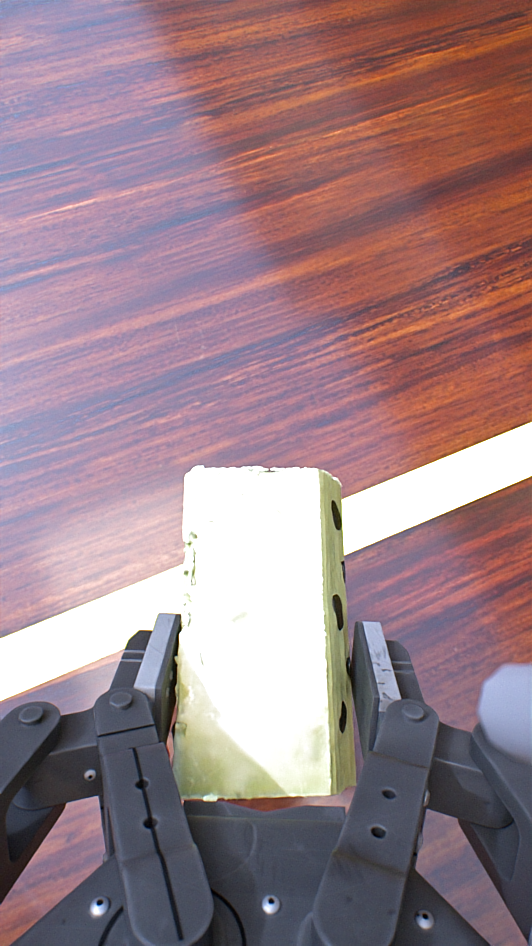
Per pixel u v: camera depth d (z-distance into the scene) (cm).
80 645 27.0
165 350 31.6
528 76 38.5
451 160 36.2
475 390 31.6
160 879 9.8
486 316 33.0
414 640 27.7
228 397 30.9
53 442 29.8
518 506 29.8
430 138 36.6
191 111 36.5
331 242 34.1
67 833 24.8
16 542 28.3
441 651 27.6
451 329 32.7
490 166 36.2
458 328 32.7
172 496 29.3
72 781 14.3
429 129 36.8
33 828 13.8
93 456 29.7
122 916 10.1
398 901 9.7
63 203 34.1
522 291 33.6
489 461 30.4
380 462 30.2
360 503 29.5
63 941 9.7
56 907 10.4
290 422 30.7
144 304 32.4
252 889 10.7
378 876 10.1
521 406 31.5
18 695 26.3
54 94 36.4
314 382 31.4
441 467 30.2
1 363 31.0
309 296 32.9
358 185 35.3
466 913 24.5
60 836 24.7
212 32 38.5
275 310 32.6
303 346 32.0
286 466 30.0
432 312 33.0
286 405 30.9
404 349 32.2
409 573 28.6
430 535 29.2
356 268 33.6
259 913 10.3
